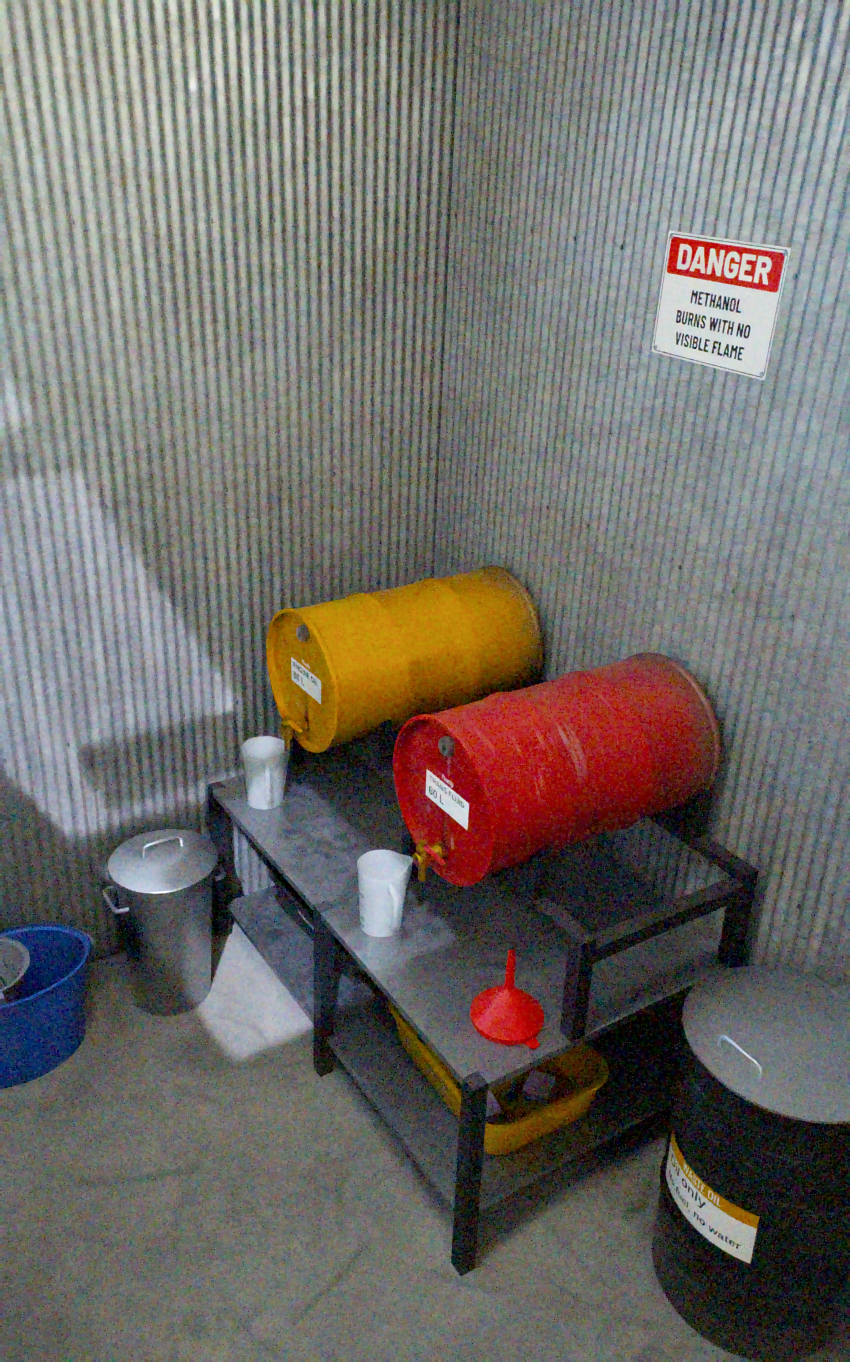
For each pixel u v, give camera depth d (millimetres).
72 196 2415
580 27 2410
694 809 2530
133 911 2900
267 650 2877
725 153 2182
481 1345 2328
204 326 2666
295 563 3053
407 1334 2341
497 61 2636
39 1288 2409
